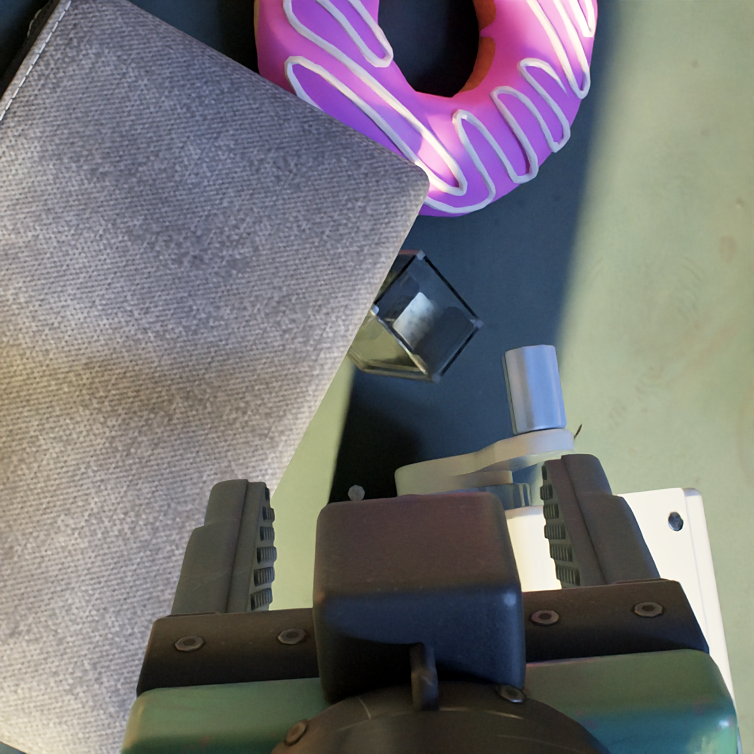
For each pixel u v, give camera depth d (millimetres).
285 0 347
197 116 336
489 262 420
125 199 329
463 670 175
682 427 466
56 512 315
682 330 463
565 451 344
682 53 453
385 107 357
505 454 344
